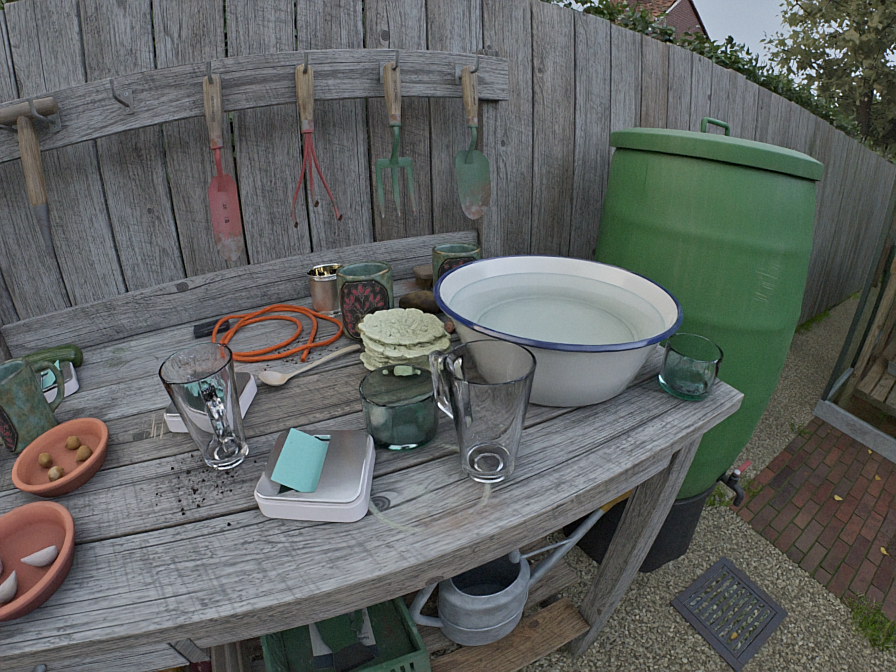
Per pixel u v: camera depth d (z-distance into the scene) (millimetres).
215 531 323
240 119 710
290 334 696
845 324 2690
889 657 629
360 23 715
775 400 1828
